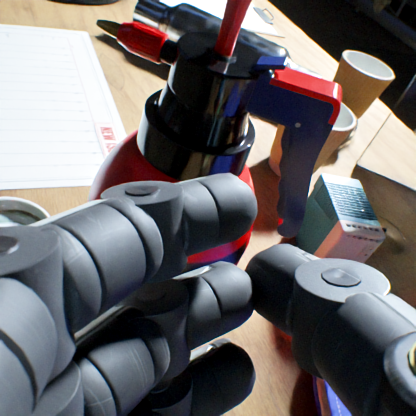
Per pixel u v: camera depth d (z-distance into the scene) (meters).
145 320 0.105
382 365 0.084
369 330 0.095
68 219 0.084
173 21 0.749
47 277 0.069
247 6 0.210
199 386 0.127
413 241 0.607
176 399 0.119
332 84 0.230
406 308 0.102
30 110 0.576
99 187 0.277
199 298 0.118
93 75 0.685
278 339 0.427
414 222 0.642
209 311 0.118
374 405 0.087
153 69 0.759
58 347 0.074
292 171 0.253
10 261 0.067
